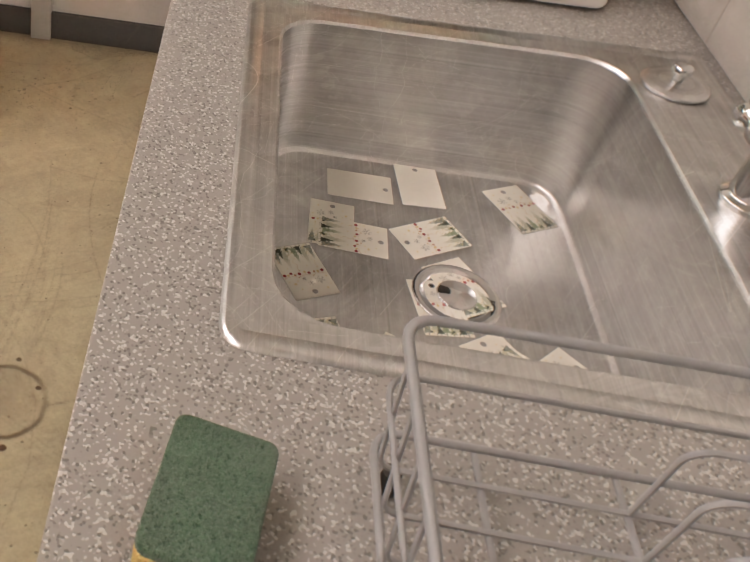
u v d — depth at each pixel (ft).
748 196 2.536
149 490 1.784
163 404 1.947
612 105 3.180
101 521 1.726
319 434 1.908
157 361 2.039
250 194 2.508
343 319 2.917
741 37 3.120
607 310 2.940
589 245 3.145
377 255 3.161
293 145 3.626
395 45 3.322
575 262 3.187
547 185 3.480
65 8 8.683
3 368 5.683
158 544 1.586
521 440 1.924
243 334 2.099
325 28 3.333
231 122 2.792
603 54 3.236
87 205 6.955
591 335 2.920
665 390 2.042
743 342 2.273
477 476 1.772
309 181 3.470
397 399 1.632
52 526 1.713
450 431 1.932
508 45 3.254
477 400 2.001
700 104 3.007
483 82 3.341
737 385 2.262
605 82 3.202
